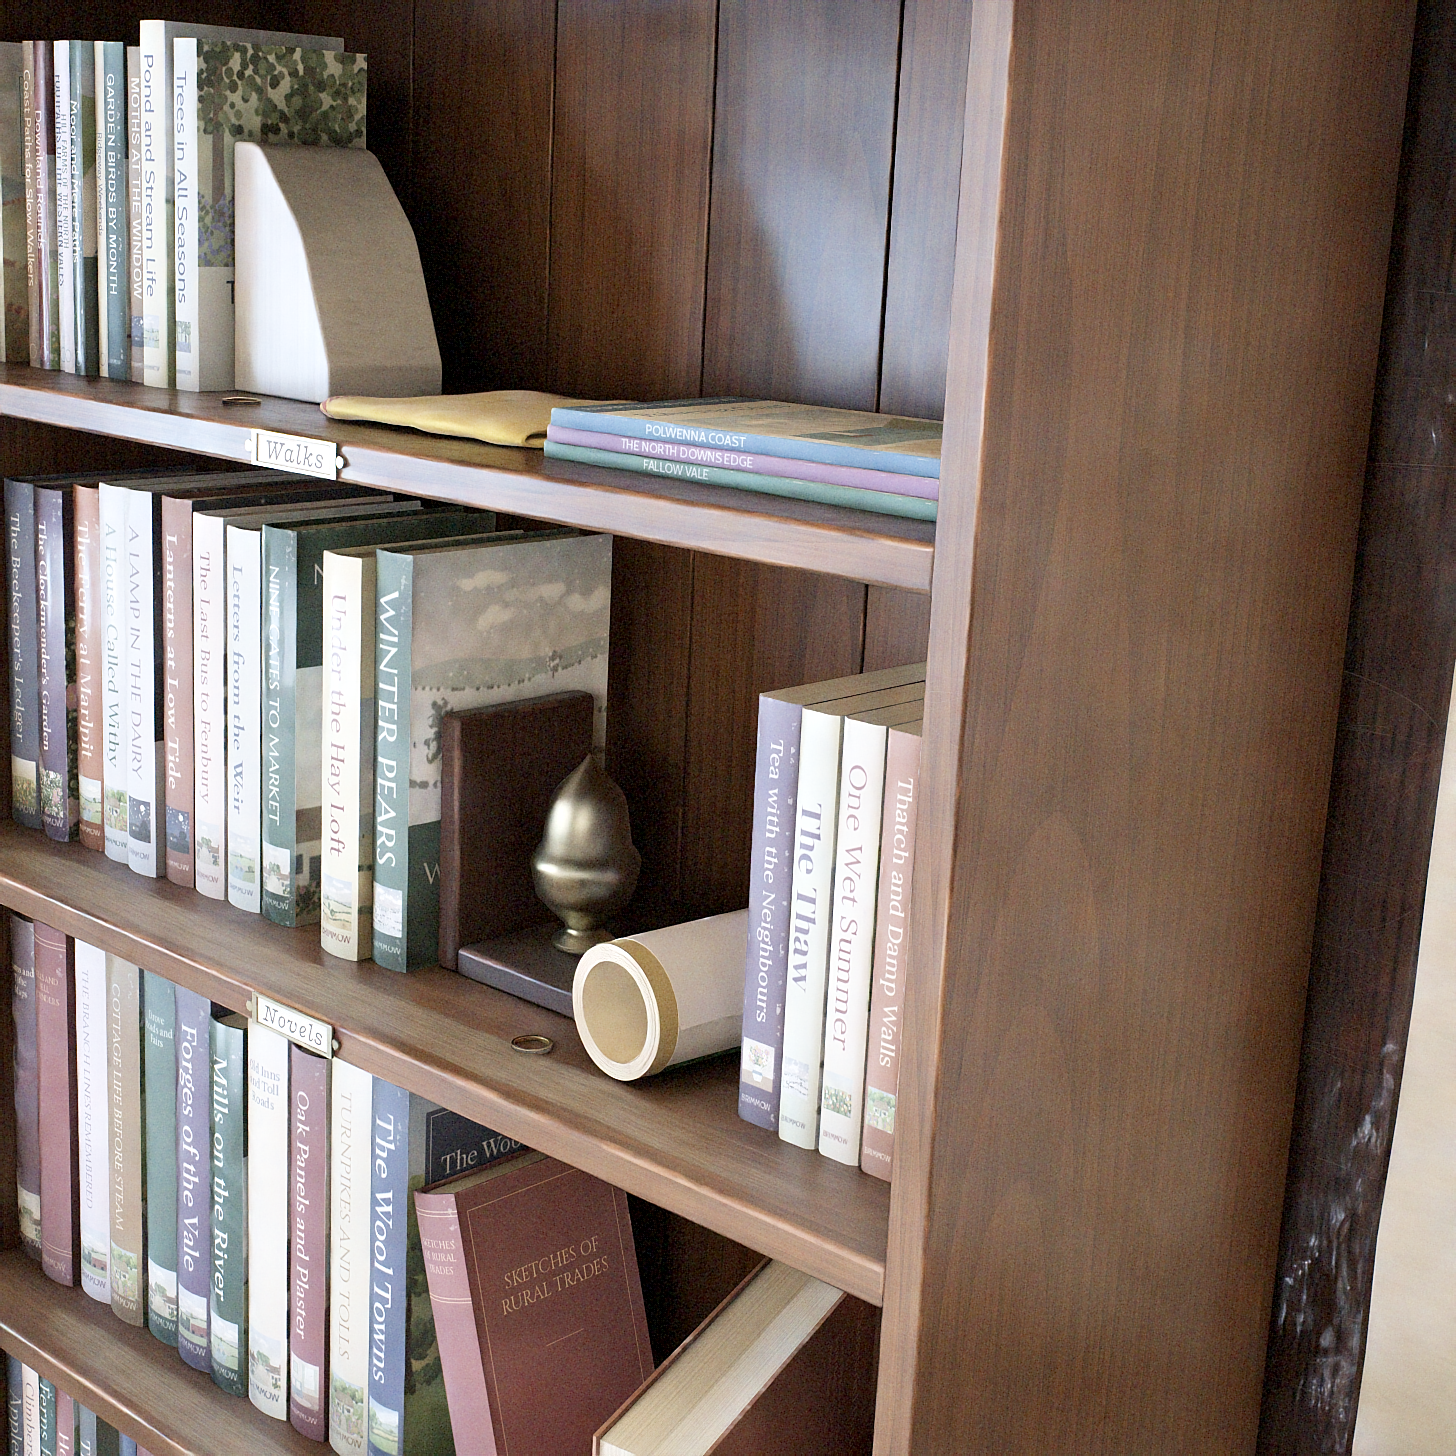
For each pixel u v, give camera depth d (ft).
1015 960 2.964
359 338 4.081
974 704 2.785
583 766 3.936
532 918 4.137
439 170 4.694
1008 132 2.620
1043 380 2.763
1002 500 2.747
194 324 4.145
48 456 4.736
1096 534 2.915
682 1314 4.673
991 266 2.654
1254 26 2.963
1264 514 3.225
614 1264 4.221
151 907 4.300
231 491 4.420
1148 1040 3.266
